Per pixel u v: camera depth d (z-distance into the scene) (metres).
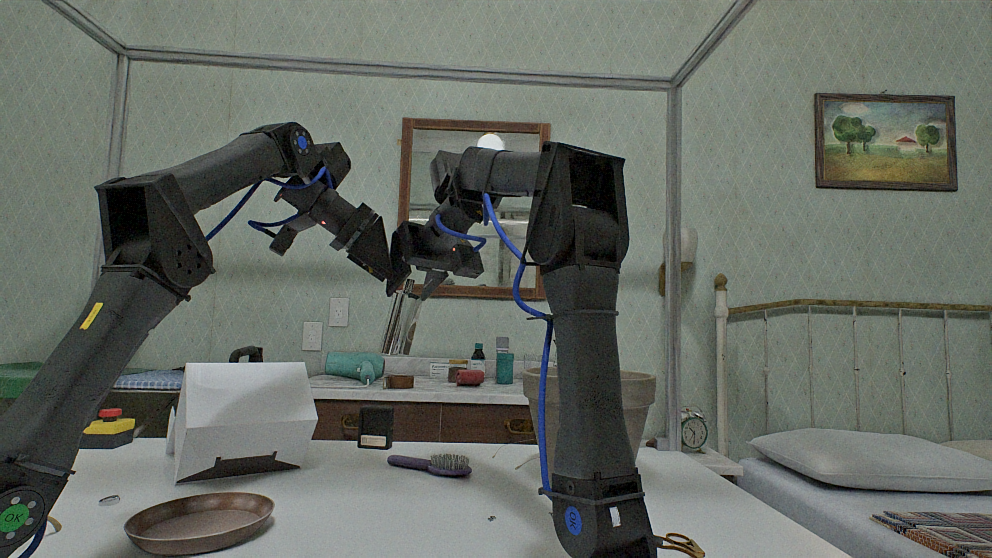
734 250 2.171
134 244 0.574
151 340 2.107
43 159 2.169
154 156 2.176
